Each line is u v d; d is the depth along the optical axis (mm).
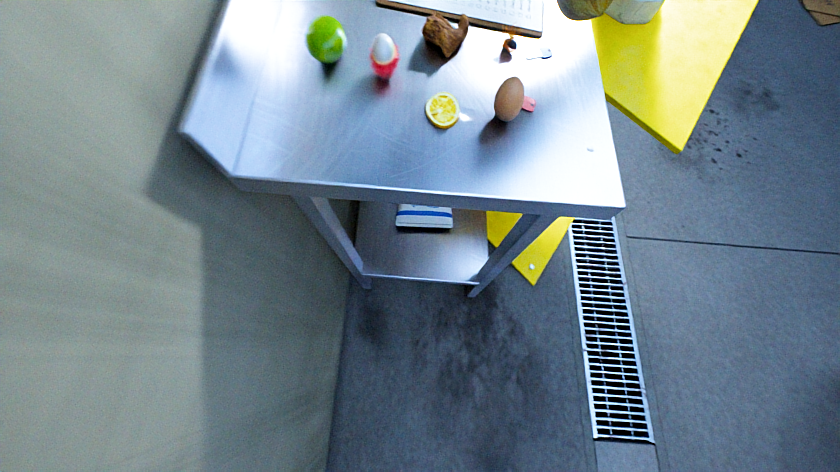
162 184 317
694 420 1074
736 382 1119
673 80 586
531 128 408
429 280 953
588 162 393
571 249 1271
